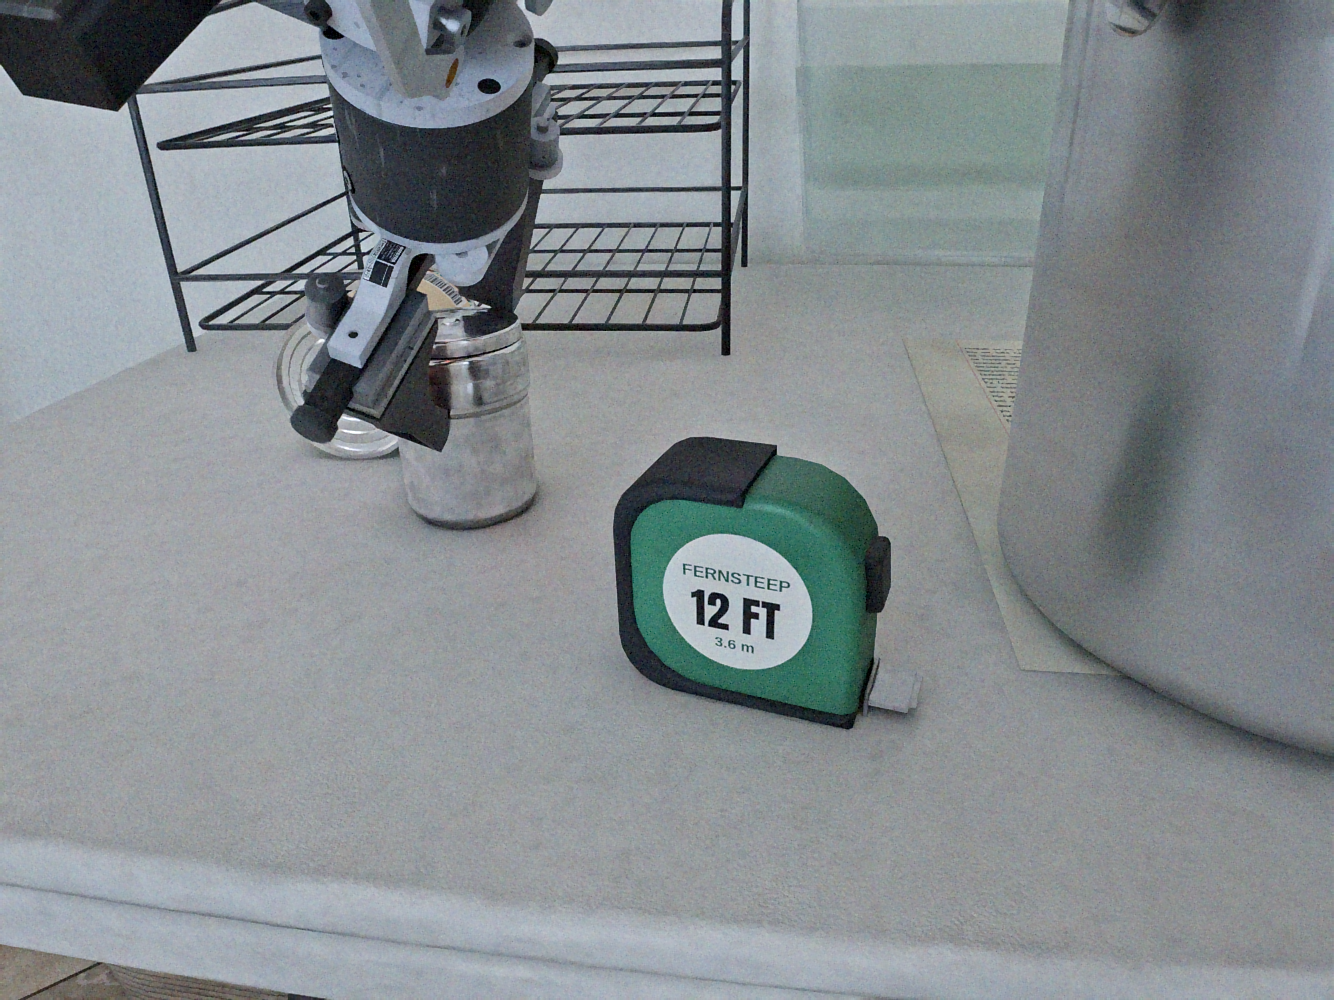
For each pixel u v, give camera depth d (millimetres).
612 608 318
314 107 742
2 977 986
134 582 343
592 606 320
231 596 332
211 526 386
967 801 229
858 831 222
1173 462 232
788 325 659
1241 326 208
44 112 927
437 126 225
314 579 342
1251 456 215
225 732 262
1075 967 187
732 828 224
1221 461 221
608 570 343
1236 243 204
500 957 211
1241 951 186
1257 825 217
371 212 260
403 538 371
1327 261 190
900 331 637
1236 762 238
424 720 265
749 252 887
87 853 221
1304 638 220
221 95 893
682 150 854
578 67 527
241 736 260
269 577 344
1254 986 180
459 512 369
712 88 826
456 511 369
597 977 207
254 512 397
